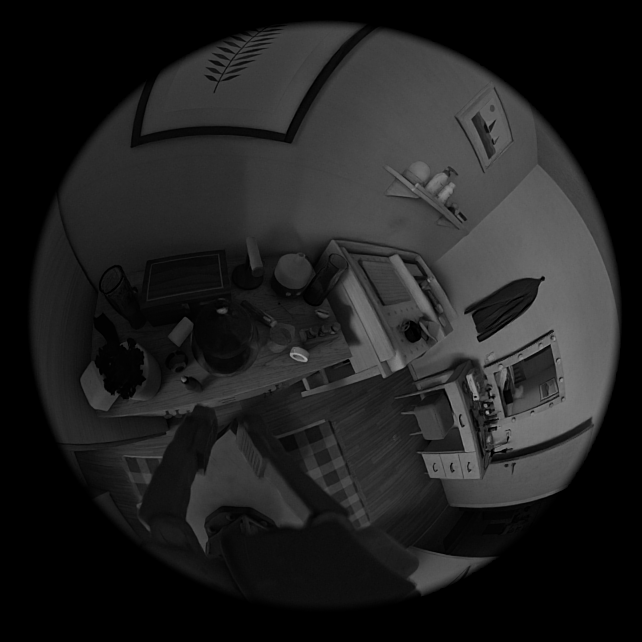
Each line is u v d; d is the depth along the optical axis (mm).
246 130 241
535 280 714
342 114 275
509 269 928
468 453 927
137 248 355
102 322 255
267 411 1154
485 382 1195
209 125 187
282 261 550
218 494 289
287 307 622
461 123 255
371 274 816
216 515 220
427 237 1046
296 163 398
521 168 415
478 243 1117
